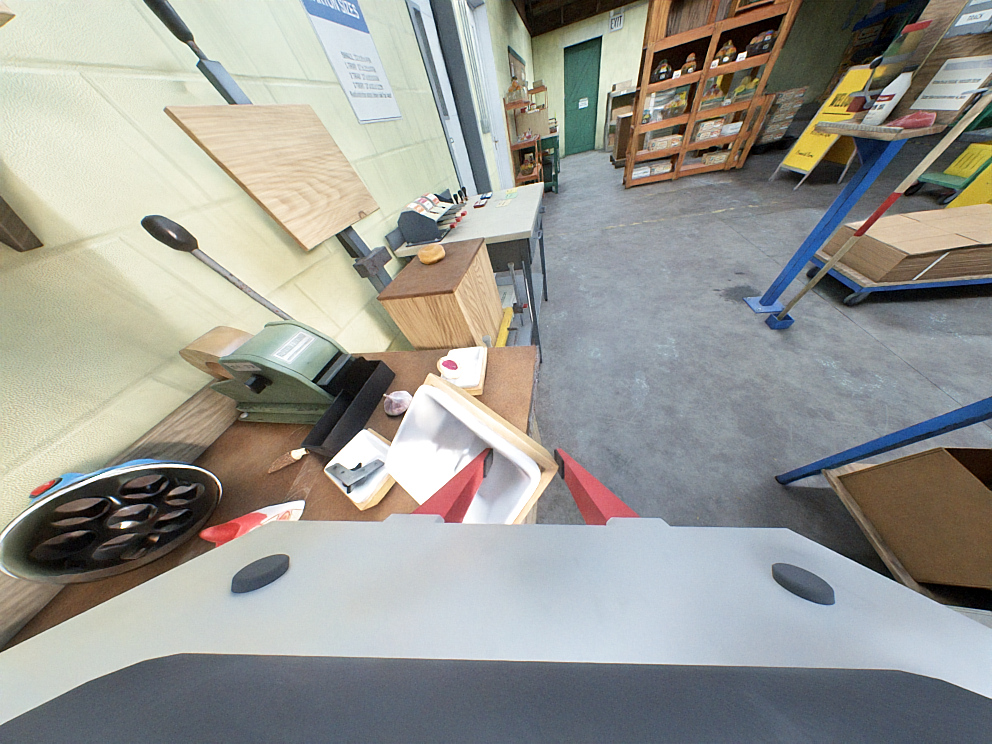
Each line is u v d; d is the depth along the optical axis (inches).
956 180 78.51
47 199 14.84
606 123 262.21
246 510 15.91
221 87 19.26
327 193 25.62
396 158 45.45
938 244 47.96
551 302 85.33
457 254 31.09
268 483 17.01
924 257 48.45
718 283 75.01
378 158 41.08
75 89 15.71
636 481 42.30
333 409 18.15
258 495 16.51
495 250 42.12
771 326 59.06
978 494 20.28
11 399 13.84
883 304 57.92
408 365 23.06
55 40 15.10
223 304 22.42
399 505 14.25
